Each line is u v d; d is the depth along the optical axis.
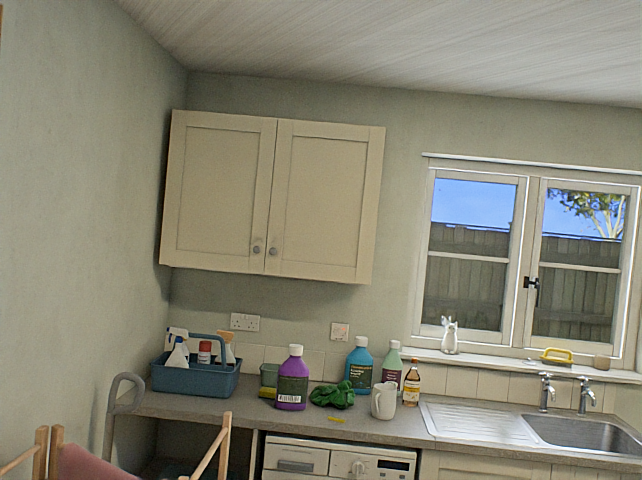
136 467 2.494
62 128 1.609
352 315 2.673
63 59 1.579
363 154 2.356
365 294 2.667
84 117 1.729
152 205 2.378
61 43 1.561
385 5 1.667
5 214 1.386
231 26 1.985
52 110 1.549
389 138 2.641
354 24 1.849
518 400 2.633
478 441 2.095
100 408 2.053
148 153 2.277
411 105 2.631
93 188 1.833
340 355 2.676
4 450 1.478
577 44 1.837
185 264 2.405
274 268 2.383
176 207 2.400
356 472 2.062
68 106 1.630
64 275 1.701
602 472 2.051
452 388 2.649
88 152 1.776
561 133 2.595
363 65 2.310
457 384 2.648
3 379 1.443
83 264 1.815
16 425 1.522
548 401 2.625
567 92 2.424
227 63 2.480
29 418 1.584
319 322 2.683
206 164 2.396
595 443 2.471
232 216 2.395
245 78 2.672
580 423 2.478
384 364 2.560
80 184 1.745
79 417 1.892
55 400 1.720
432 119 2.627
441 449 2.063
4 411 1.461
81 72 1.685
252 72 2.594
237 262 2.391
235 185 2.391
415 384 2.421
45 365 1.642
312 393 2.363
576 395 2.617
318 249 2.378
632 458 2.069
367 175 2.350
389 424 2.186
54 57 1.533
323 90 2.652
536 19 1.664
